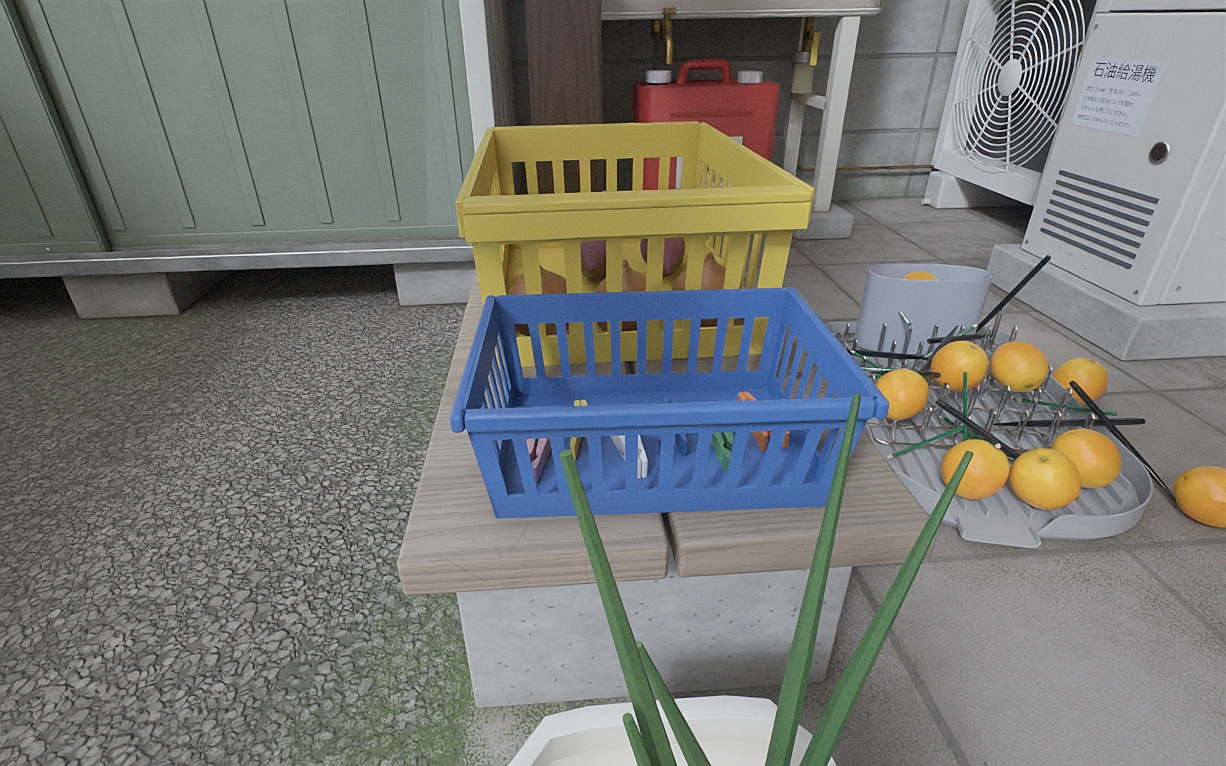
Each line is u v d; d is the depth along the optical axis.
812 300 1.289
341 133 1.128
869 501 0.426
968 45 1.740
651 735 0.116
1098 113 1.100
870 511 0.417
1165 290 1.033
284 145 1.131
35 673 0.571
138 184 1.145
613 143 0.840
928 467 0.792
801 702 0.202
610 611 0.104
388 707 0.537
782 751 0.209
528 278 0.551
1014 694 0.540
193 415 0.943
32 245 1.154
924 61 1.801
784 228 0.523
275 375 1.045
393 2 1.038
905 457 0.810
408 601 0.636
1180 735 0.508
